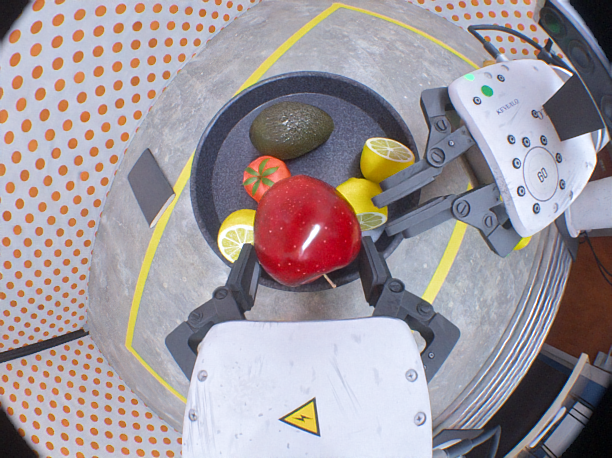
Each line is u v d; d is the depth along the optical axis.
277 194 0.118
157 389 0.253
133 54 0.175
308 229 0.102
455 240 0.210
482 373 0.169
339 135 0.236
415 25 0.235
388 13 0.244
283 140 0.186
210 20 0.249
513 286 0.185
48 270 0.170
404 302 0.089
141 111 0.278
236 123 0.255
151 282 0.263
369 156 0.180
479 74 0.053
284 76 0.216
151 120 0.291
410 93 0.230
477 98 0.057
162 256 0.262
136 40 0.158
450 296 0.205
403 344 0.061
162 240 0.264
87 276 0.294
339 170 0.233
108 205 0.294
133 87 0.225
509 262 0.190
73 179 0.197
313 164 0.238
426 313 0.080
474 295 0.198
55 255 0.188
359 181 0.178
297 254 0.103
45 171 0.127
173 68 0.276
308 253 0.103
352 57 0.245
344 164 0.233
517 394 0.181
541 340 0.122
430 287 0.211
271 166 0.198
